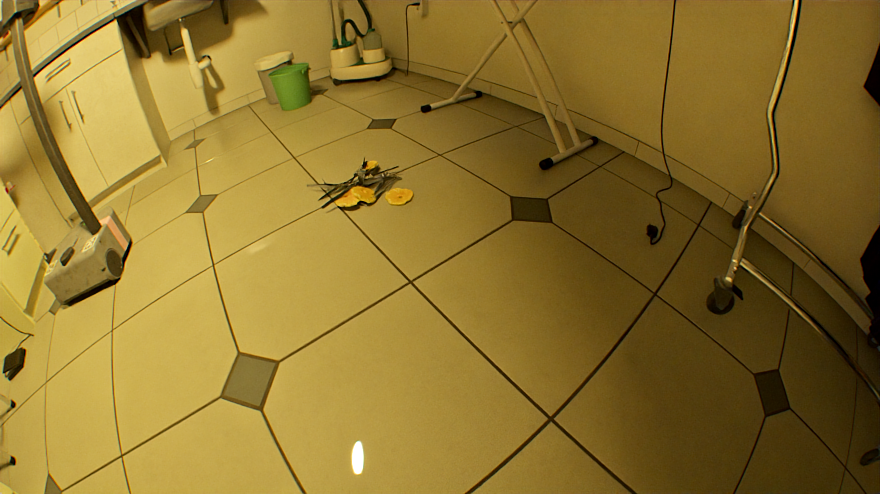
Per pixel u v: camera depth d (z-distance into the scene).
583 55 1.060
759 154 0.699
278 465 0.436
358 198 0.899
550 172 1.021
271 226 0.868
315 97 1.693
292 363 0.577
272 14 1.521
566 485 0.414
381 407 0.522
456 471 0.444
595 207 0.891
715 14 0.582
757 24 0.485
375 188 0.974
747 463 0.362
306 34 1.754
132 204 1.049
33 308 0.587
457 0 1.352
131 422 0.436
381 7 1.817
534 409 0.511
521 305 0.665
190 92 1.471
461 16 1.400
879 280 0.281
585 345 0.591
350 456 0.459
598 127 1.184
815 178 0.546
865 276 0.356
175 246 0.828
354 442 0.476
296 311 0.663
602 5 0.871
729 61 0.636
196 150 1.350
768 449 0.364
